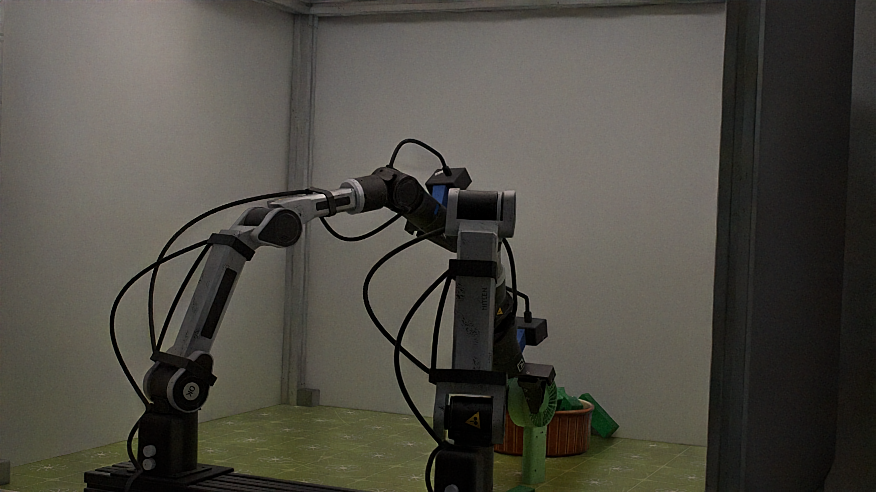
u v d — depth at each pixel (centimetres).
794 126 167.9
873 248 274.0
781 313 164.5
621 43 253.7
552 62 259.6
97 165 220.1
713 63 246.2
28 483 192.4
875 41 273.5
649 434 251.8
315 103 282.2
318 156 282.0
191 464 182.5
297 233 191.1
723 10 245.4
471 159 267.0
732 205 145.0
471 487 159.7
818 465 212.3
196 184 248.0
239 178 262.2
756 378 148.0
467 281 164.5
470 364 163.8
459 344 164.1
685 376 248.8
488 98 265.4
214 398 257.2
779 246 160.2
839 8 211.0
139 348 233.4
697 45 247.5
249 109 264.6
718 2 245.2
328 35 280.8
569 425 230.2
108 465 208.0
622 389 254.0
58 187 211.1
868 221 274.3
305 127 278.8
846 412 276.4
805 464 195.6
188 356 182.2
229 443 231.7
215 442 232.2
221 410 259.8
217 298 184.9
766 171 148.1
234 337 263.1
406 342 273.5
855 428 275.7
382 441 239.7
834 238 219.7
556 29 259.2
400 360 274.1
